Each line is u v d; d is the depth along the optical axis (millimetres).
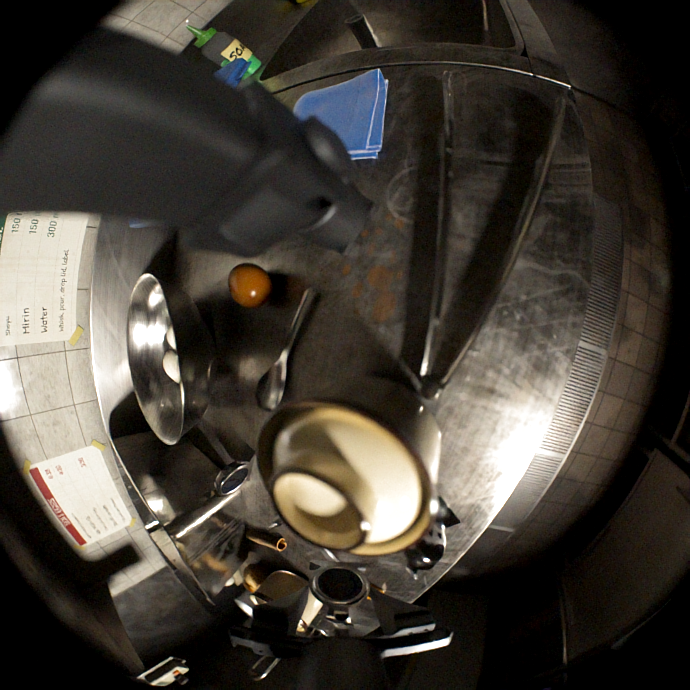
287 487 125
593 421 659
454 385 176
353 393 138
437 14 221
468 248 162
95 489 228
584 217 117
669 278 408
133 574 246
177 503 209
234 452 299
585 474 662
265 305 244
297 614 109
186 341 206
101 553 183
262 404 248
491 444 165
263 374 254
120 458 209
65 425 188
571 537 652
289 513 118
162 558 364
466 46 116
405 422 124
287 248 227
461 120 145
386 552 113
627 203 477
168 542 299
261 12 157
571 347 135
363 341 203
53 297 159
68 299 186
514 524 811
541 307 143
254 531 312
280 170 64
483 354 165
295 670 470
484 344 164
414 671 362
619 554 281
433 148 160
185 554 176
